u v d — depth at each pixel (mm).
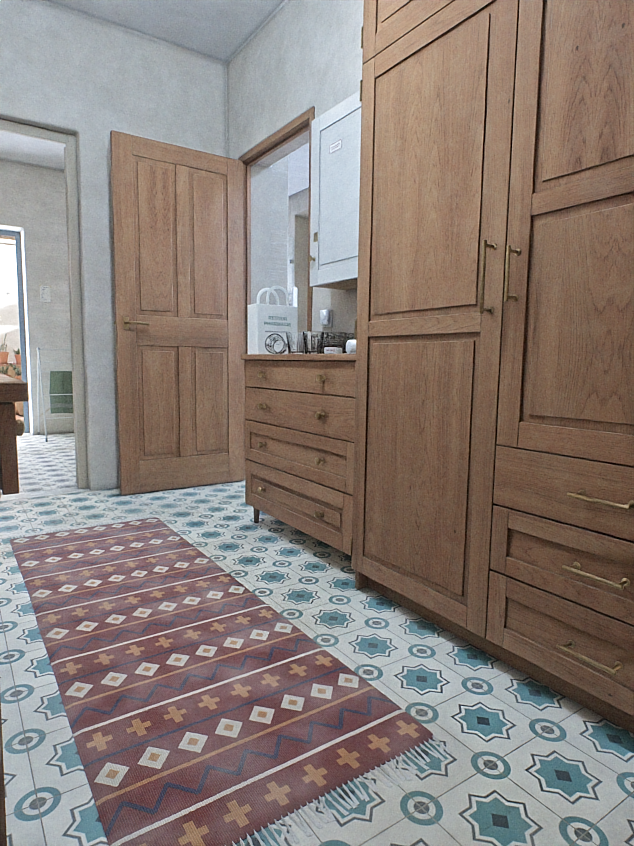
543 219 1280
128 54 3272
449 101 1488
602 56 1143
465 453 1507
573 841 950
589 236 1186
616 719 1258
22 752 1146
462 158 1462
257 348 2606
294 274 6303
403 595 1847
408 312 1671
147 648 1555
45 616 1738
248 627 1684
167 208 3253
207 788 1050
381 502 1818
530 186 1295
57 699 1325
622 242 1129
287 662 1492
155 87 3378
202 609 1801
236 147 3564
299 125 2957
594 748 1181
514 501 1380
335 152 2335
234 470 3681
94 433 3388
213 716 1262
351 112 2233
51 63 3054
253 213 3659
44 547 2371
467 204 1456
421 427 1644
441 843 942
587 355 1204
